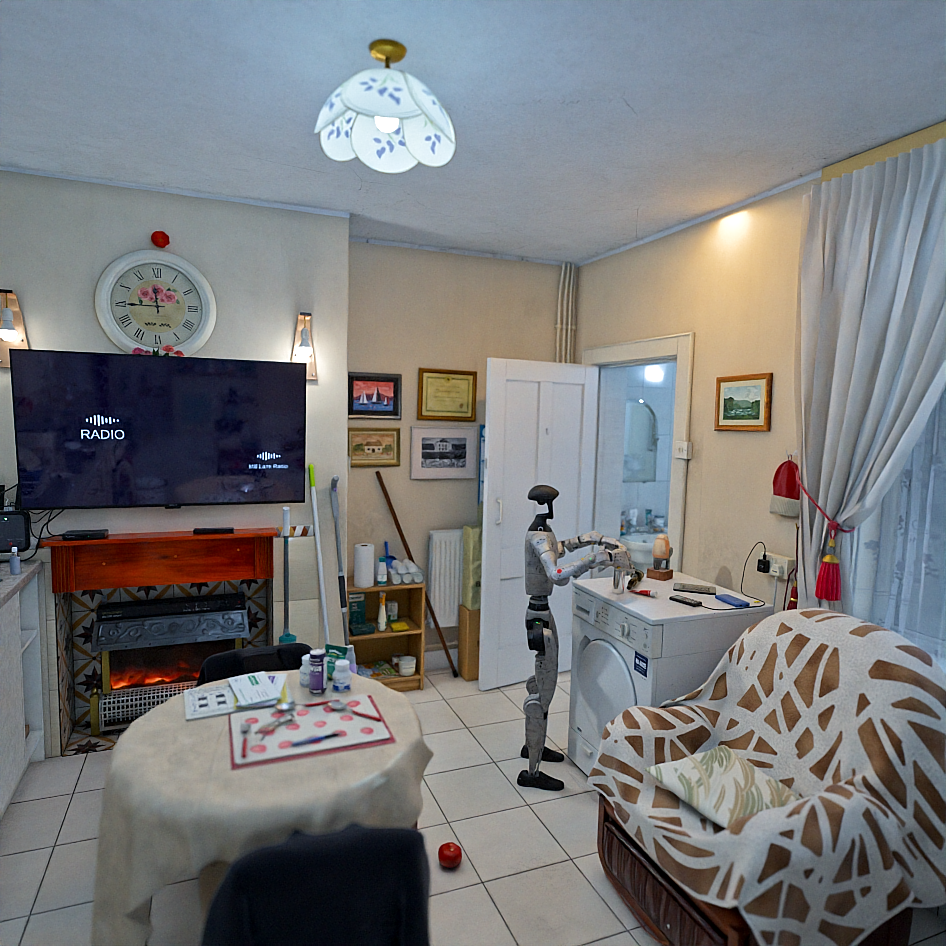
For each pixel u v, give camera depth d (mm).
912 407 2086
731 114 2110
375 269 3795
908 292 2105
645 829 2015
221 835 1388
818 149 2367
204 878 1614
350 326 3775
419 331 3928
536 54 1785
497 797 2796
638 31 1667
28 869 2298
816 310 2423
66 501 2873
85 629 3306
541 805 2747
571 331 4304
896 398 2138
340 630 3471
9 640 2518
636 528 4350
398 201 3073
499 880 2301
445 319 3980
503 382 3708
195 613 3359
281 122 2251
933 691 1911
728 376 3019
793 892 1669
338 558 3320
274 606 3325
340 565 3316
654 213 3160
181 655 3461
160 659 3425
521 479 3856
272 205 3138
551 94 2007
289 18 1648
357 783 1519
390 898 1322
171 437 2979
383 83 1635
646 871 2045
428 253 3901
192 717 1801
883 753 1869
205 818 1386
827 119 2129
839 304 2364
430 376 3967
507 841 2511
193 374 2964
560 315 4263
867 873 1758
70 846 2423
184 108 2162
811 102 2018
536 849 2469
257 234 3128
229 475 3102
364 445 3860
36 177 2786
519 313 4155
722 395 3063
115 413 2879
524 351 4194
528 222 3360
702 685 2413
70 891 2200
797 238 2677
